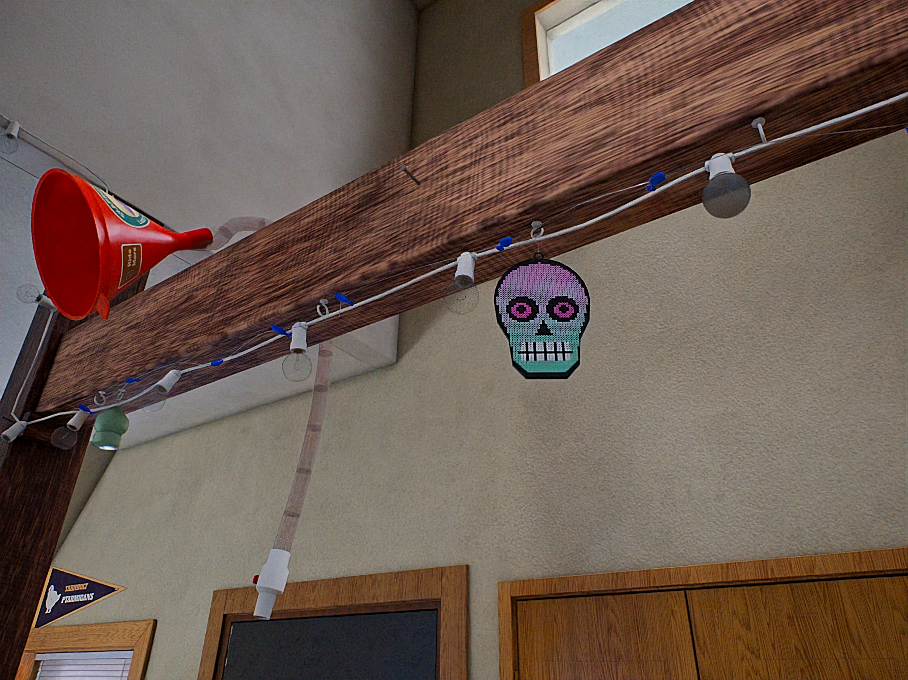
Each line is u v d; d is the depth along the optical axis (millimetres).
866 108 521
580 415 1779
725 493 1474
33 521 1187
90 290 884
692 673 1364
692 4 668
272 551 869
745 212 1746
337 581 2018
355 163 2429
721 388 1582
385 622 1868
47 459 1236
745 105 576
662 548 1504
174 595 2481
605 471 1667
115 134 1564
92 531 3038
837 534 1316
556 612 1589
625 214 692
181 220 1663
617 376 1763
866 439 1357
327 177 2253
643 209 684
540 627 1596
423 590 1820
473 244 741
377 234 823
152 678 2353
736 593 1379
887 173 1566
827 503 1349
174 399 2617
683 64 640
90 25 1588
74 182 829
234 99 1957
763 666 1296
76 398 1157
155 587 2572
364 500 2114
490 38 2829
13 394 1286
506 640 1616
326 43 2485
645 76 664
